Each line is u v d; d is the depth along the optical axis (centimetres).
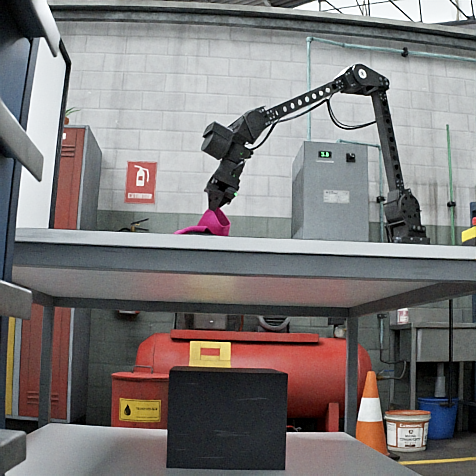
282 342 356.3
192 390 165.2
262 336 351.4
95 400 383.2
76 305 239.4
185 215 408.8
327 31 430.3
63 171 352.4
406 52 435.9
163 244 108.5
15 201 52.8
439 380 374.0
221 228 141.7
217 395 165.5
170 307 242.4
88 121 414.6
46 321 237.3
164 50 428.1
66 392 331.0
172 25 432.1
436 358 362.4
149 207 407.8
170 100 421.9
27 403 327.9
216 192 142.6
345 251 111.0
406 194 167.2
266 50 434.4
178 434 162.8
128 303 241.3
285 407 166.4
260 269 110.2
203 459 162.2
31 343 334.0
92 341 389.6
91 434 212.6
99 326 391.6
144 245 108.2
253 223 411.7
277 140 423.1
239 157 145.2
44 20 45.9
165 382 303.3
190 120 420.5
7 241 51.0
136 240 108.3
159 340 348.9
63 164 353.1
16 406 326.9
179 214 408.6
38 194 229.0
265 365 342.6
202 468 161.7
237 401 165.7
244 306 244.9
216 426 164.0
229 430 164.1
